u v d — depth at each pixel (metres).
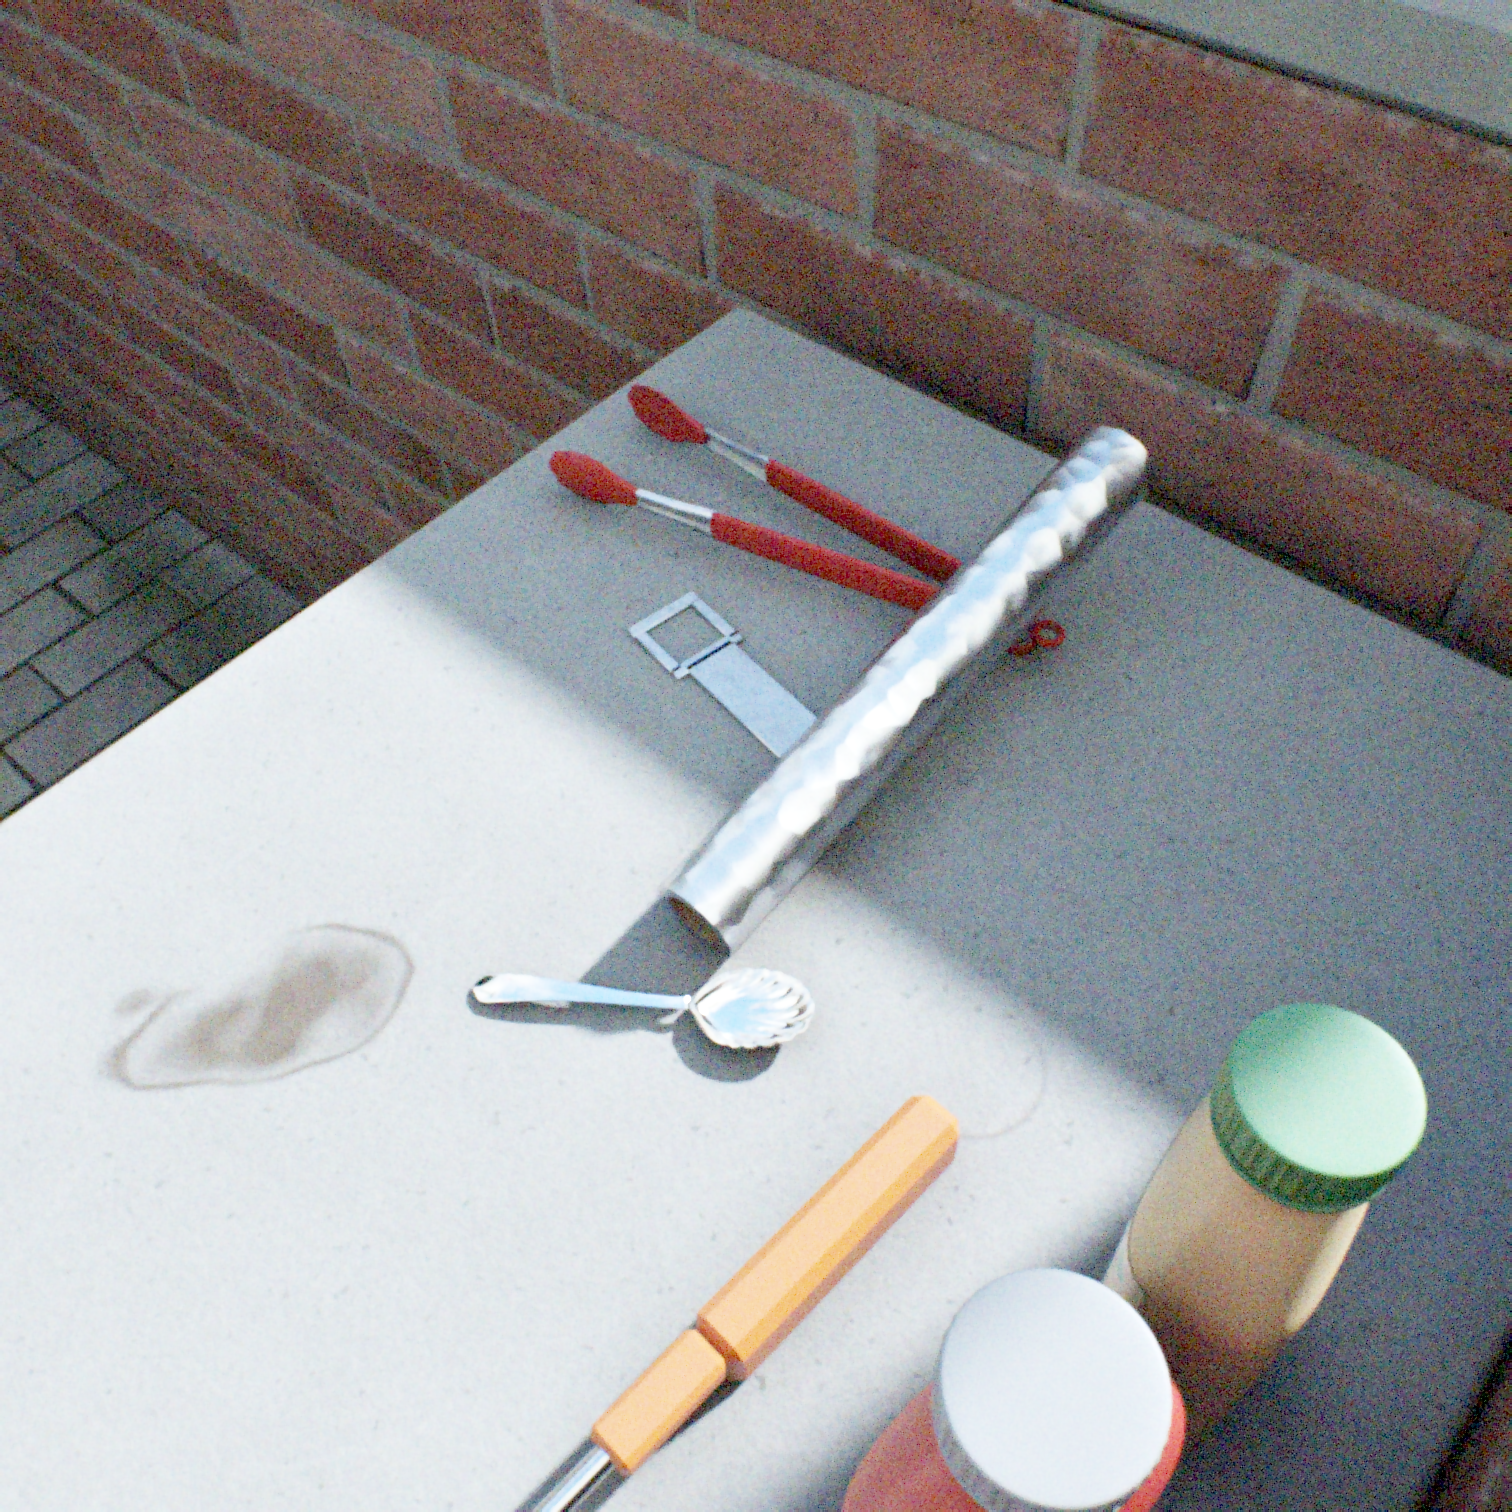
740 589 0.708
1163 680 0.661
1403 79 0.567
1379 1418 0.464
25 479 2.098
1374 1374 0.472
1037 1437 0.265
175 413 1.795
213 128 1.262
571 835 0.619
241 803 0.637
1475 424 0.638
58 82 1.413
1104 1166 0.520
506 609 0.705
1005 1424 0.266
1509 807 0.610
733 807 0.580
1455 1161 0.516
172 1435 0.474
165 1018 0.571
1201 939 0.576
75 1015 0.574
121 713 1.811
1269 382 0.699
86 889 0.611
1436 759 0.628
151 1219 0.520
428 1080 0.550
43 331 1.943
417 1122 0.540
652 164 0.899
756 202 0.858
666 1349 0.459
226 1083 0.553
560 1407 0.475
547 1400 0.477
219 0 1.122
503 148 0.991
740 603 0.702
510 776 0.641
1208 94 0.625
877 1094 0.540
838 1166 0.523
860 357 0.885
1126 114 0.657
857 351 0.883
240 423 1.655
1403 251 0.610
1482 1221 0.502
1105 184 0.692
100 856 0.622
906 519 0.735
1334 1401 0.468
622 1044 0.557
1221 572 0.703
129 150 1.406
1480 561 0.682
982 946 0.578
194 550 1.994
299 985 0.578
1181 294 0.698
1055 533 0.623
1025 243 0.742
